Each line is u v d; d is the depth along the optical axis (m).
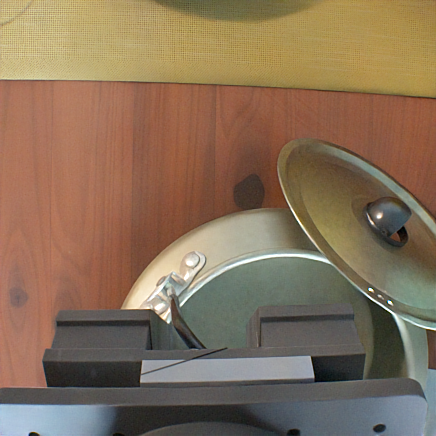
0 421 0.156
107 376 0.170
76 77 0.383
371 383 0.158
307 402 0.154
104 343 0.179
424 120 0.406
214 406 0.154
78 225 0.390
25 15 0.376
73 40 0.380
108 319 0.185
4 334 0.389
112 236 0.392
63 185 0.387
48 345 0.392
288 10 0.391
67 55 0.380
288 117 0.397
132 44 0.383
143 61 0.385
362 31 0.396
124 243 0.393
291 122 0.398
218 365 0.166
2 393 0.156
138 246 0.394
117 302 0.395
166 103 0.390
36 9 0.376
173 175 0.393
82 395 0.156
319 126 0.400
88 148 0.387
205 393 0.157
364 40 0.396
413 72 0.400
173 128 0.391
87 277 0.392
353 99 0.400
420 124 0.406
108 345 0.179
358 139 0.402
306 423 0.157
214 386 0.162
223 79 0.391
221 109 0.393
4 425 0.156
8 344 0.390
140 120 0.389
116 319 0.185
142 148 0.390
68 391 0.158
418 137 0.406
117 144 0.389
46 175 0.386
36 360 0.392
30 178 0.385
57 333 0.183
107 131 0.388
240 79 0.391
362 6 0.395
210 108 0.393
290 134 0.398
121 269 0.394
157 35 0.384
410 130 0.405
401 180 0.407
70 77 0.382
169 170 0.393
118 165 0.390
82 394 0.157
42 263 0.389
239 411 0.155
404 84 0.400
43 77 0.381
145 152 0.391
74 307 0.392
